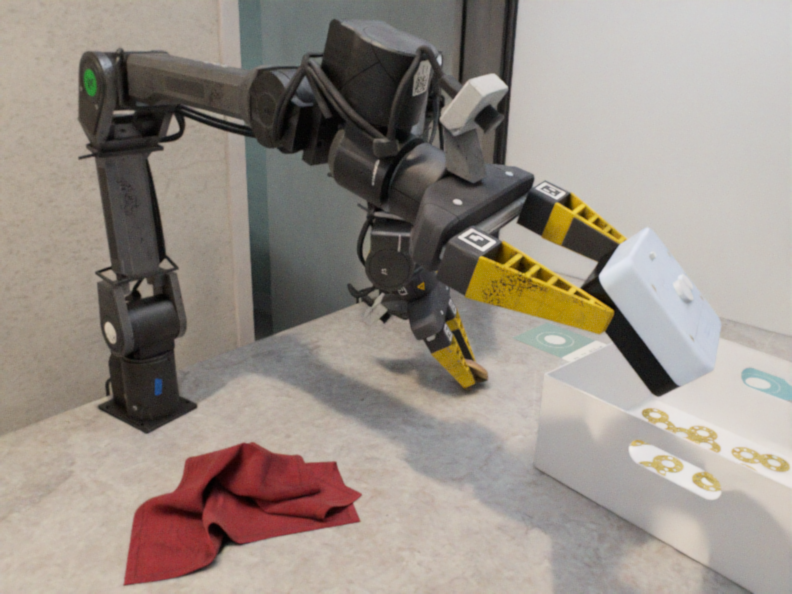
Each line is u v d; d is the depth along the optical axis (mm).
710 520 641
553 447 769
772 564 603
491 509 727
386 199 504
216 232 1510
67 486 738
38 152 1180
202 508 690
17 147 1152
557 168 1384
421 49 454
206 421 868
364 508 722
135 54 672
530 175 520
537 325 1185
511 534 691
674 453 654
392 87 462
